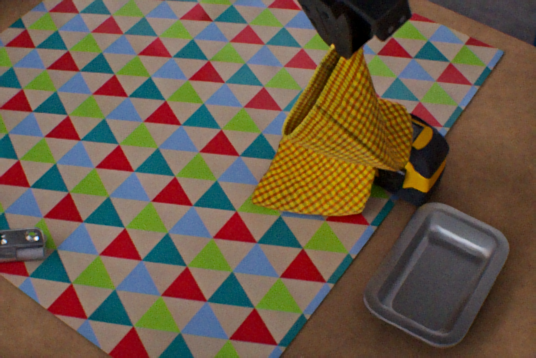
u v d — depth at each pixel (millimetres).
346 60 575
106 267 688
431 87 817
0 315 660
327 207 702
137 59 855
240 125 789
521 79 825
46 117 804
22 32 893
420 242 689
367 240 699
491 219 711
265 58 850
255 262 688
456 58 845
